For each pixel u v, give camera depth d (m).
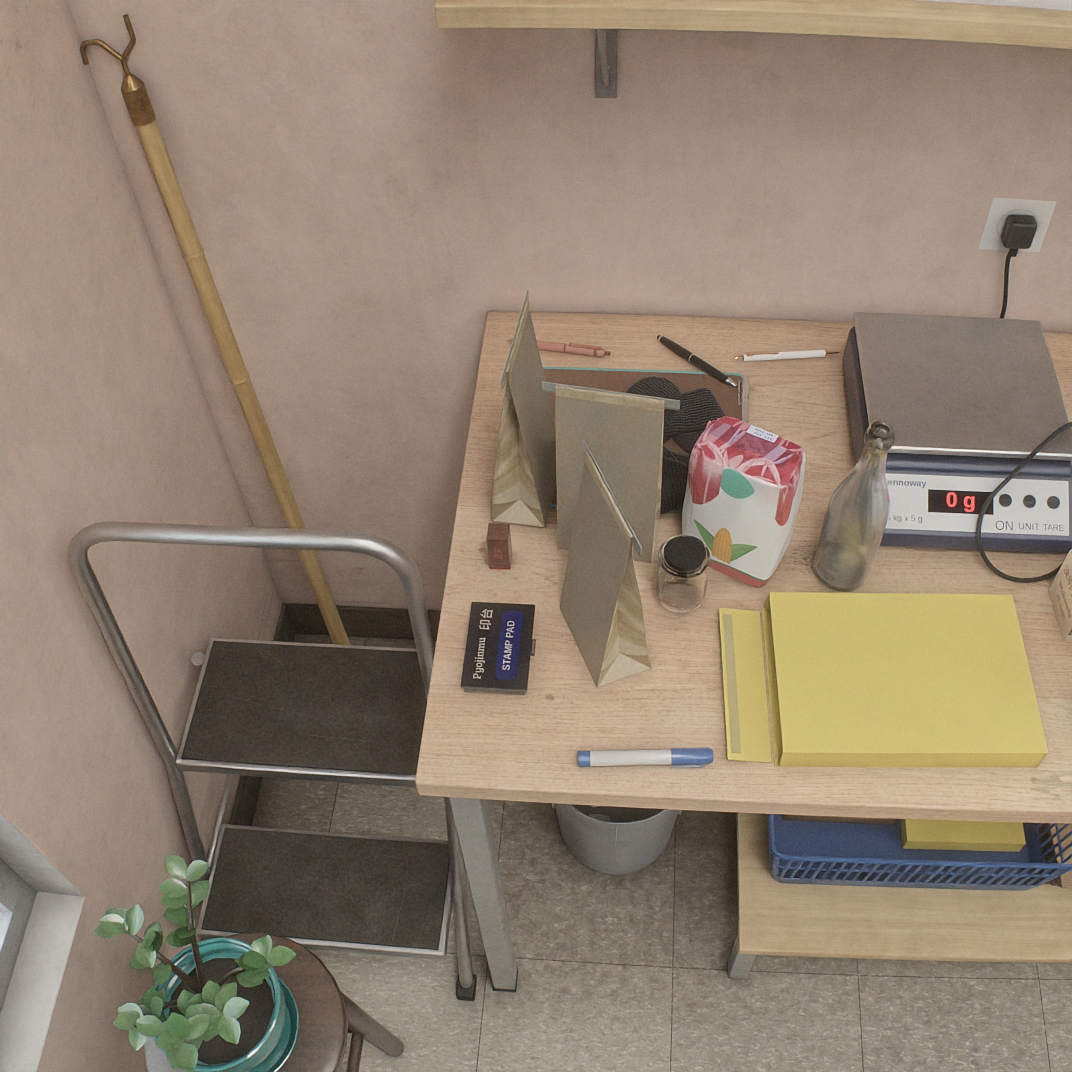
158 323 1.550
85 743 1.377
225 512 1.854
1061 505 1.248
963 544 1.264
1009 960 1.659
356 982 1.842
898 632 1.182
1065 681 1.173
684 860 1.949
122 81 1.311
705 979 1.823
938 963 1.817
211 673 1.655
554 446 1.341
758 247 1.437
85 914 1.381
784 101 1.269
